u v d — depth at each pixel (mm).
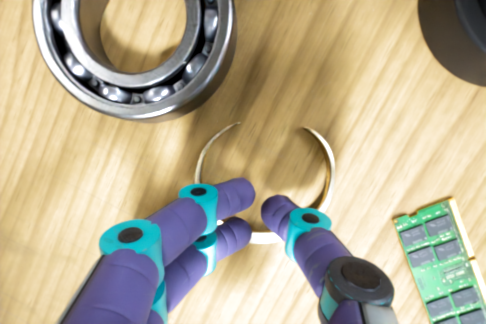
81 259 139
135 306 52
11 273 142
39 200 137
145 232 69
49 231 138
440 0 104
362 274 71
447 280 128
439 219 124
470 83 119
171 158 131
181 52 107
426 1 112
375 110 123
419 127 123
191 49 107
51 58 110
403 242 126
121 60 128
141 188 133
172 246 73
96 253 138
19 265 141
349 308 62
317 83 124
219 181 131
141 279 58
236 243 105
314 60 123
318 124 126
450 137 123
